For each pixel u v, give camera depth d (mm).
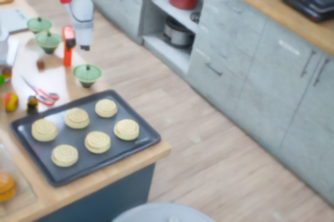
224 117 3105
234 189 2591
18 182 1245
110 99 1596
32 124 1427
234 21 2715
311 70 2391
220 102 3038
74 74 1588
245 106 2862
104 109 1502
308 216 2529
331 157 2461
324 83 2353
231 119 3091
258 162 2807
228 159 2780
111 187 1425
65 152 1313
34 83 1600
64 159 1296
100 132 1412
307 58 2388
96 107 1512
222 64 2910
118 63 3394
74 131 1436
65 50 1672
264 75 2659
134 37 3681
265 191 2622
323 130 2448
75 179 1270
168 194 2474
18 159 1310
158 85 3263
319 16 2402
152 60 3511
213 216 2409
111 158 1378
